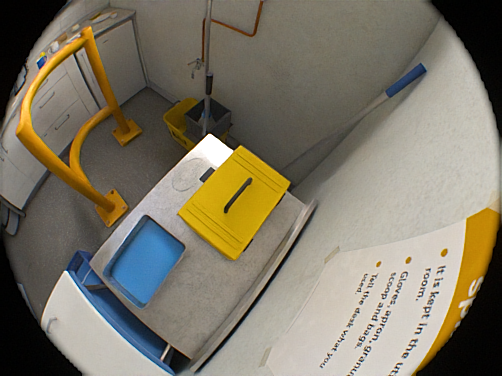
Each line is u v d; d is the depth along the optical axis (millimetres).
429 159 202
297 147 1249
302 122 1071
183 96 1625
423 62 358
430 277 107
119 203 1332
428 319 79
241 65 1017
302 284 337
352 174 498
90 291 450
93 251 1178
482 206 80
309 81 851
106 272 455
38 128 925
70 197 1283
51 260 1033
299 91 930
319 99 892
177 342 435
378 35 499
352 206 373
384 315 128
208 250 561
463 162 128
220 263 552
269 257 582
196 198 504
